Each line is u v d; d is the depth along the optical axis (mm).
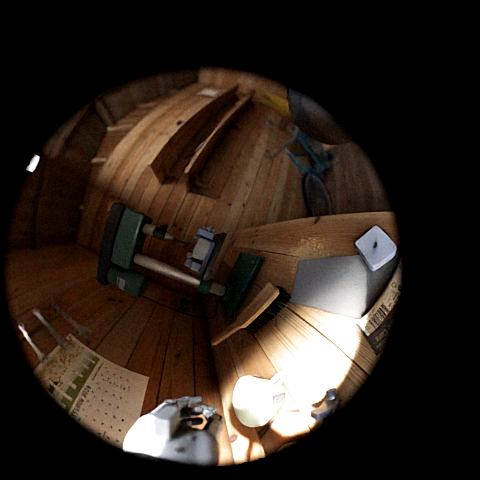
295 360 113
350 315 57
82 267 481
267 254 346
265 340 211
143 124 445
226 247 845
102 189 611
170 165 617
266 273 320
